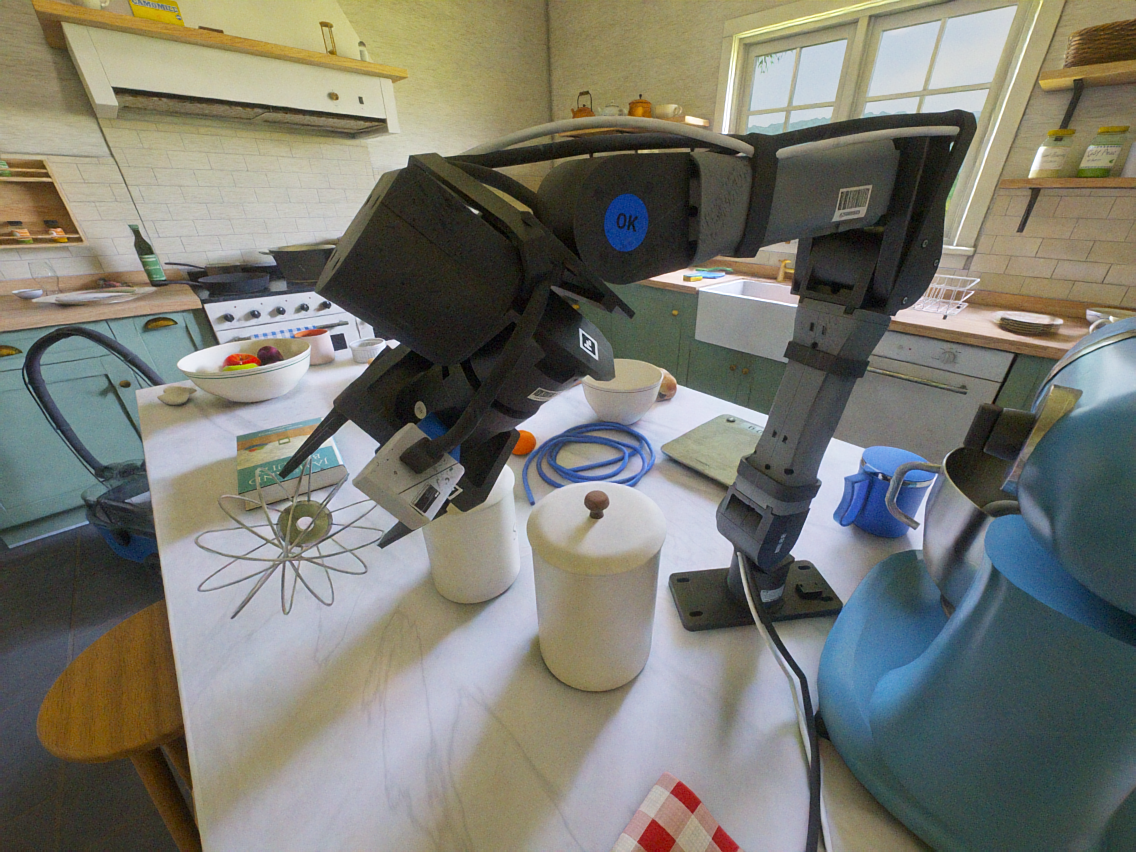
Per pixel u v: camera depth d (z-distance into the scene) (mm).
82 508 1929
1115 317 1410
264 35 1895
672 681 425
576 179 206
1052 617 235
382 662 439
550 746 374
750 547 428
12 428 1678
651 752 371
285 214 2470
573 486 429
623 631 381
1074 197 1684
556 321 222
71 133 1884
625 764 363
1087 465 205
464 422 175
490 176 205
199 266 2189
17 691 1301
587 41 2969
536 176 3487
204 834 320
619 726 389
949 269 2014
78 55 1545
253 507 646
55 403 1733
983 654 269
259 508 648
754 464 430
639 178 212
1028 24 1652
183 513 636
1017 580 250
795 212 265
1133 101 1527
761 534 417
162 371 1920
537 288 191
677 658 446
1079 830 262
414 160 204
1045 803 264
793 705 406
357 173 2642
